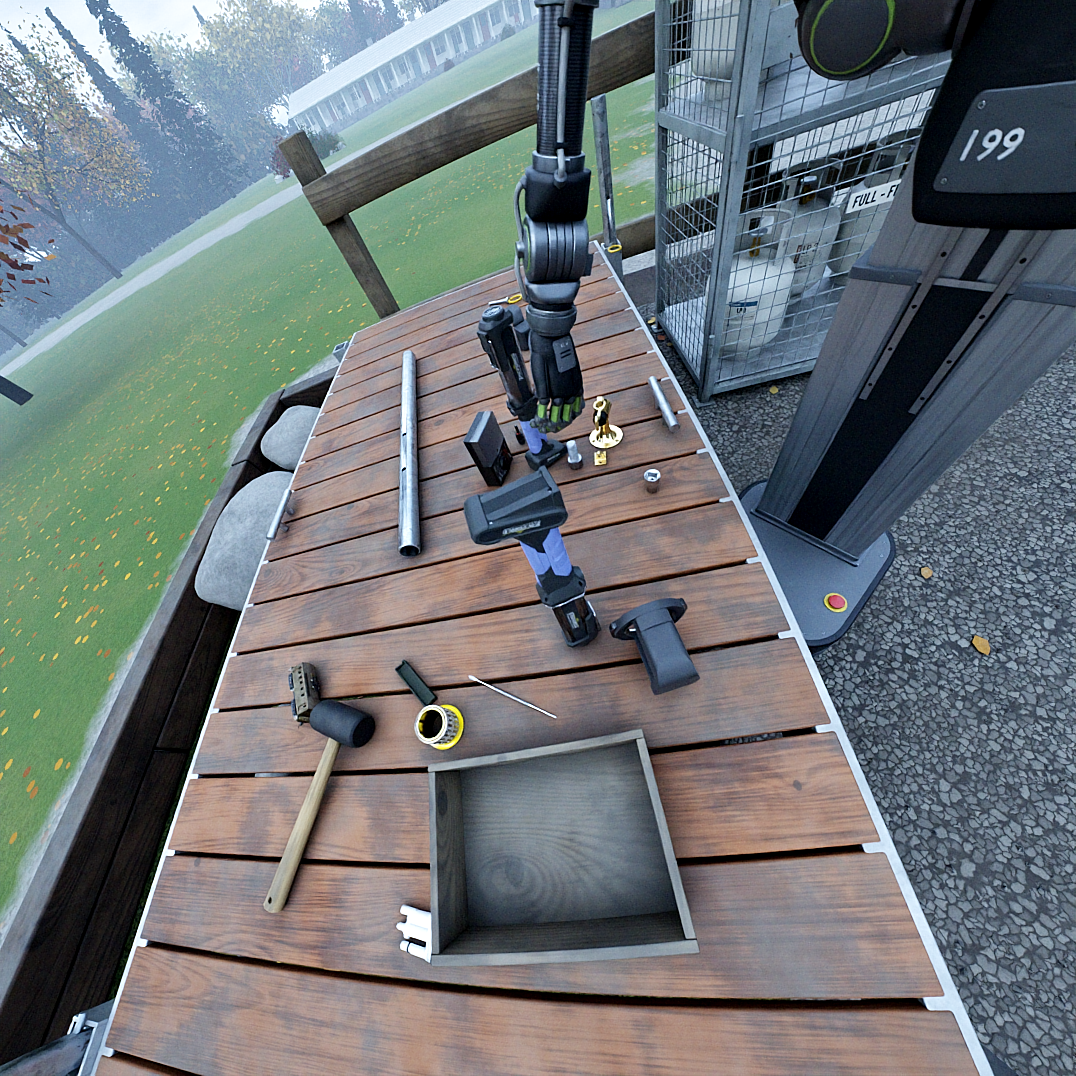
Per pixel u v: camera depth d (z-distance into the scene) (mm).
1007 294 362
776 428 1328
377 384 1291
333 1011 433
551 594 443
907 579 946
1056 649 769
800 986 335
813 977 336
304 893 518
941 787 722
